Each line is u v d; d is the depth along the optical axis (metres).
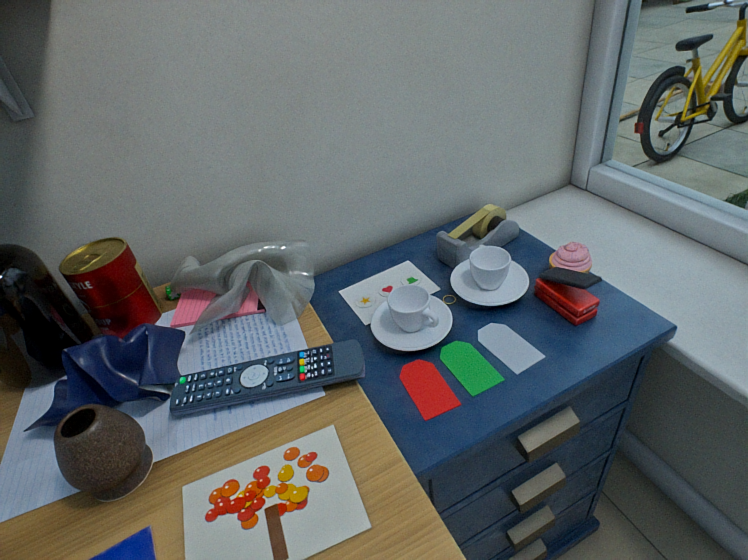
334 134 0.710
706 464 0.905
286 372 0.475
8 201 0.563
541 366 0.582
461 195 0.892
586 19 0.809
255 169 0.683
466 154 0.846
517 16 0.746
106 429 0.383
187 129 0.612
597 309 0.647
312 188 0.741
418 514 0.363
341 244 0.824
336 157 0.732
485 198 0.925
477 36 0.732
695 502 0.951
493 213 0.770
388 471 0.395
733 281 0.707
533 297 0.685
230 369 0.487
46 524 0.400
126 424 0.404
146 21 0.532
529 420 0.544
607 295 0.666
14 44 0.491
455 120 0.796
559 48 0.816
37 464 0.451
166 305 0.634
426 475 0.499
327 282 0.788
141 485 0.418
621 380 0.651
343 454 0.413
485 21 0.725
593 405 0.652
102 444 0.379
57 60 0.514
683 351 0.618
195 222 0.683
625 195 0.894
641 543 0.956
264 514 0.379
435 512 0.363
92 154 0.578
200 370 0.523
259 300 0.601
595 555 0.951
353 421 0.441
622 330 0.610
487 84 0.787
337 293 0.760
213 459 0.429
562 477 0.693
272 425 0.450
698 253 0.770
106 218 0.624
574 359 0.584
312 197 0.749
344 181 0.760
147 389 0.481
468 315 0.675
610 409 0.694
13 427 0.494
